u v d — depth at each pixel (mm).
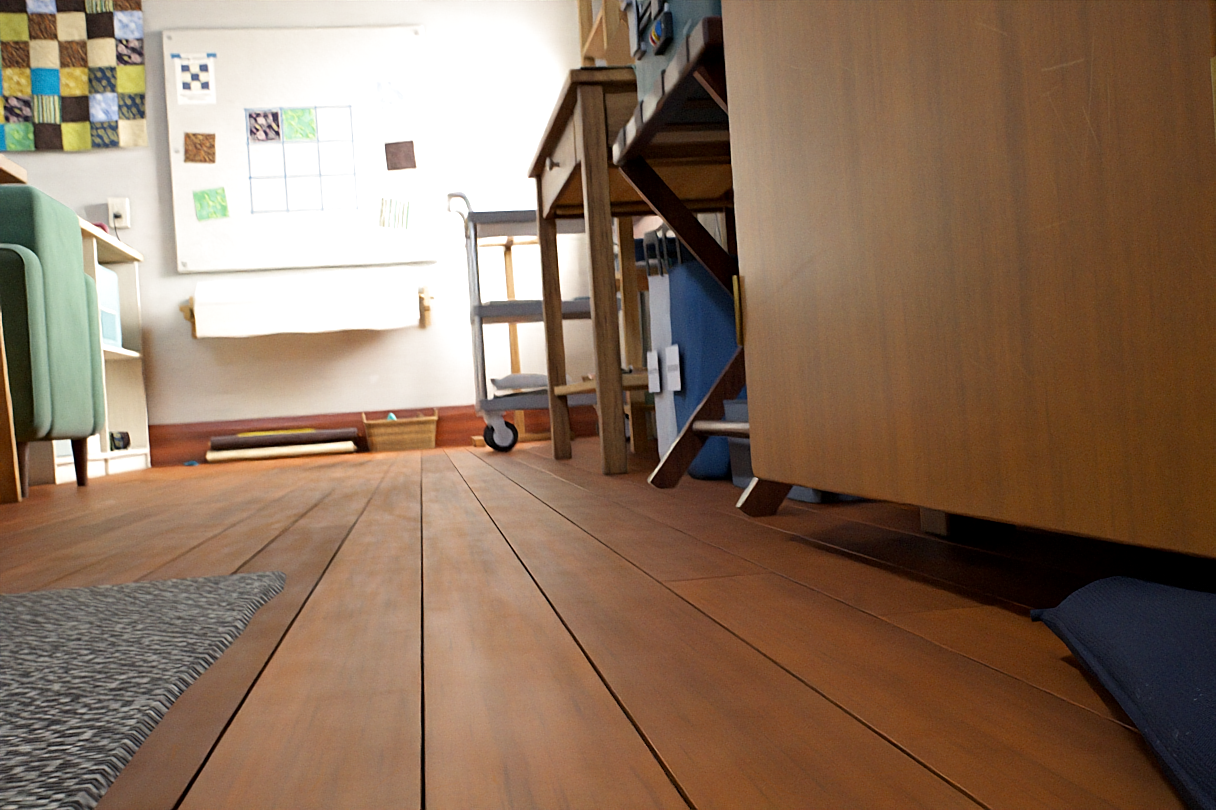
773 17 960
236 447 5121
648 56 1763
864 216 796
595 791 428
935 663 590
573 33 5559
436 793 438
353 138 5383
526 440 5178
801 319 940
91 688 640
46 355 3120
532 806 417
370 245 5388
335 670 668
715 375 2003
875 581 851
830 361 880
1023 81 582
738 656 636
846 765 439
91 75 5225
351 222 5378
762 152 1013
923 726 483
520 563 1084
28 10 5195
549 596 882
